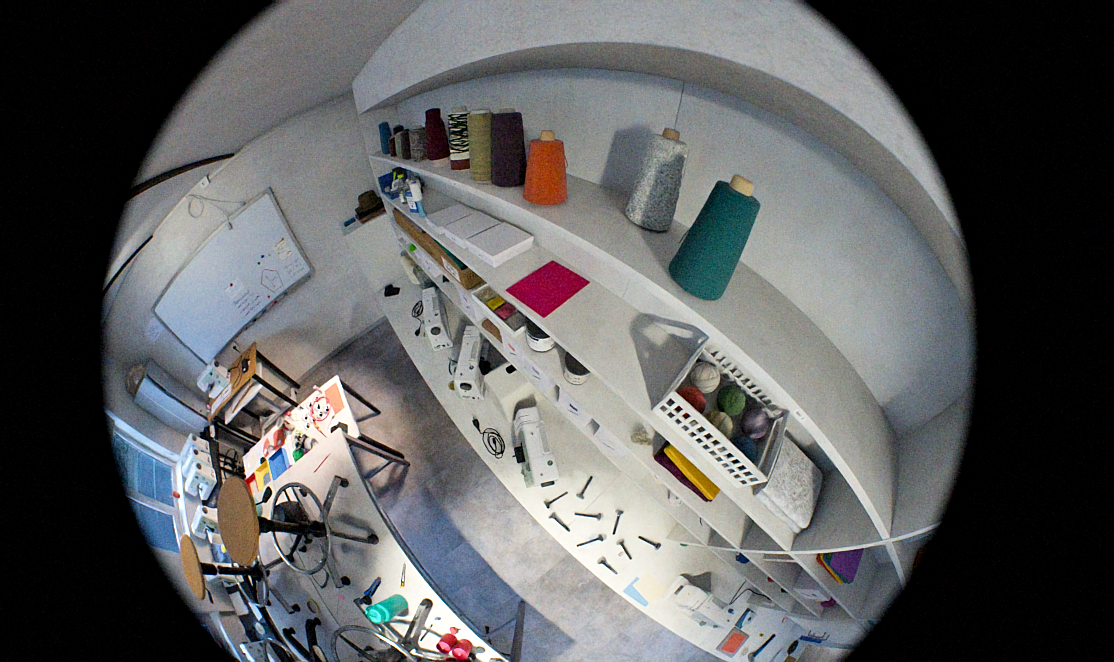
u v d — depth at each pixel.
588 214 0.496
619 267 0.410
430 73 0.369
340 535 0.721
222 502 0.300
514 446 1.390
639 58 0.198
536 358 0.984
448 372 1.653
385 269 2.032
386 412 2.198
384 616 0.482
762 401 0.536
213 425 1.105
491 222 1.027
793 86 0.062
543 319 0.771
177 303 0.607
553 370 0.955
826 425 0.221
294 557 0.631
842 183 0.160
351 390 1.749
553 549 1.589
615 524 1.115
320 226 1.603
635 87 0.346
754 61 0.070
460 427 1.442
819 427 0.222
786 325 0.337
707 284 0.323
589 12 0.121
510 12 0.160
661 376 0.664
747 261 0.431
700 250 0.301
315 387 1.421
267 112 0.384
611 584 0.926
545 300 0.813
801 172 0.222
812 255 0.292
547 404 1.543
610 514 1.165
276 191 1.069
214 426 1.112
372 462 1.902
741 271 0.418
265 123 0.508
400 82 0.466
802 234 0.290
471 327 1.509
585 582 1.415
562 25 0.155
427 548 1.526
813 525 0.312
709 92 0.251
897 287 0.132
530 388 1.303
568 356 0.844
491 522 1.707
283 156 0.927
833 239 0.235
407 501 1.743
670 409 0.544
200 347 0.974
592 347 0.716
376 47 0.367
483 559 1.520
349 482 0.965
